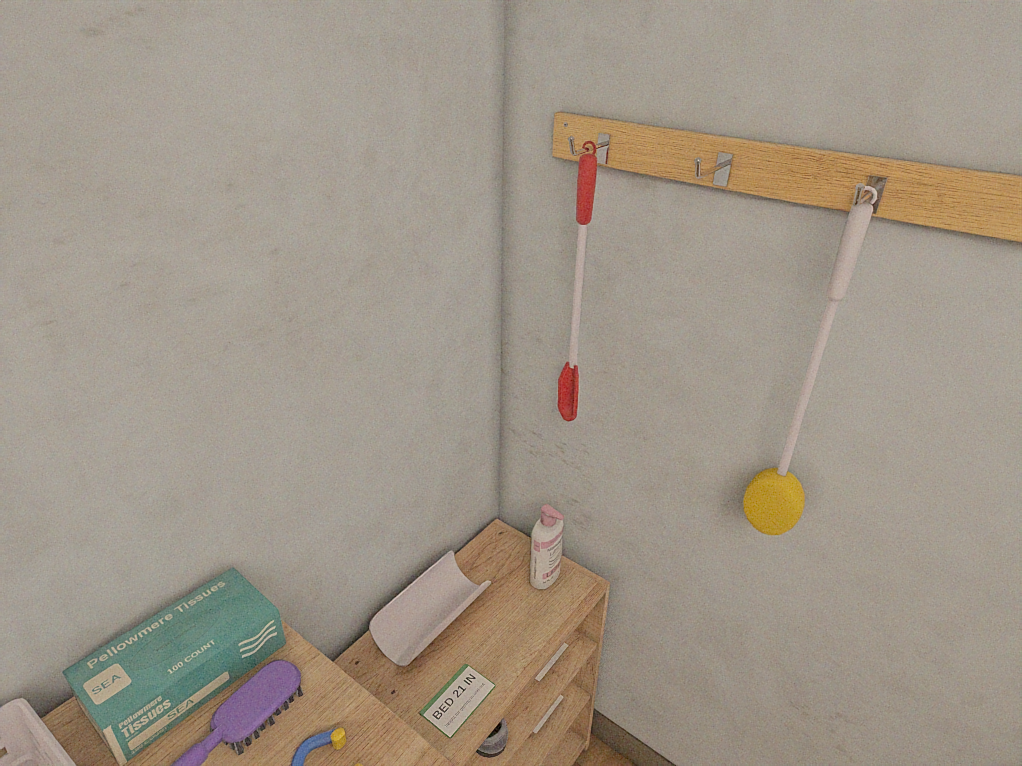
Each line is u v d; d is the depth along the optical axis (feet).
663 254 3.609
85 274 2.384
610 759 5.765
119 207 2.398
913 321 3.001
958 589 3.386
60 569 2.680
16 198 2.156
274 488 3.426
